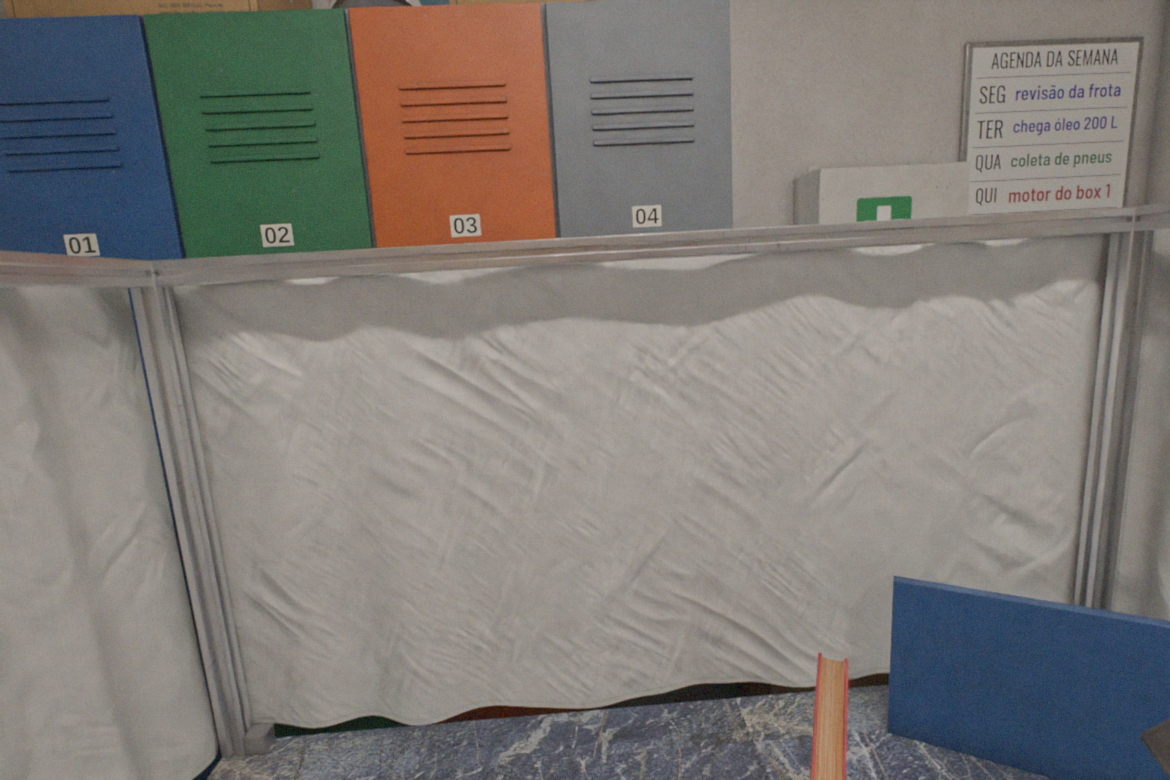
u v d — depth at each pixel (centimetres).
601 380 76.4
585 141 96.3
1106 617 62.1
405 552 77.8
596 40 93.7
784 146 140.6
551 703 83.6
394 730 81.0
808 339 75.6
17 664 53.2
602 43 93.8
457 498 79.2
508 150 95.7
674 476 80.4
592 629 81.4
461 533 80.1
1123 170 146.1
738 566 83.2
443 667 81.6
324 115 92.9
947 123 142.3
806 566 81.3
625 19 93.4
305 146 93.5
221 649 74.9
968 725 70.7
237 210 94.4
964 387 79.1
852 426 79.1
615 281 74.6
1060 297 76.5
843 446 79.2
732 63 136.5
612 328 75.6
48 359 58.8
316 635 80.0
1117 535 78.5
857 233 70.3
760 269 74.7
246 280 67.1
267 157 93.0
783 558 81.6
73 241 93.5
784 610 83.1
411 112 93.7
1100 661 63.1
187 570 72.8
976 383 79.6
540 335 74.8
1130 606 81.3
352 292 72.5
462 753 76.2
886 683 120.5
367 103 93.0
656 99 95.9
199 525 71.9
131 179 92.6
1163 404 74.7
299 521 77.0
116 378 66.0
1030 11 139.1
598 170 97.2
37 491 54.6
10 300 53.8
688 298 76.1
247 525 77.8
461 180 96.0
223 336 72.6
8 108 89.6
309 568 78.3
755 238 69.8
